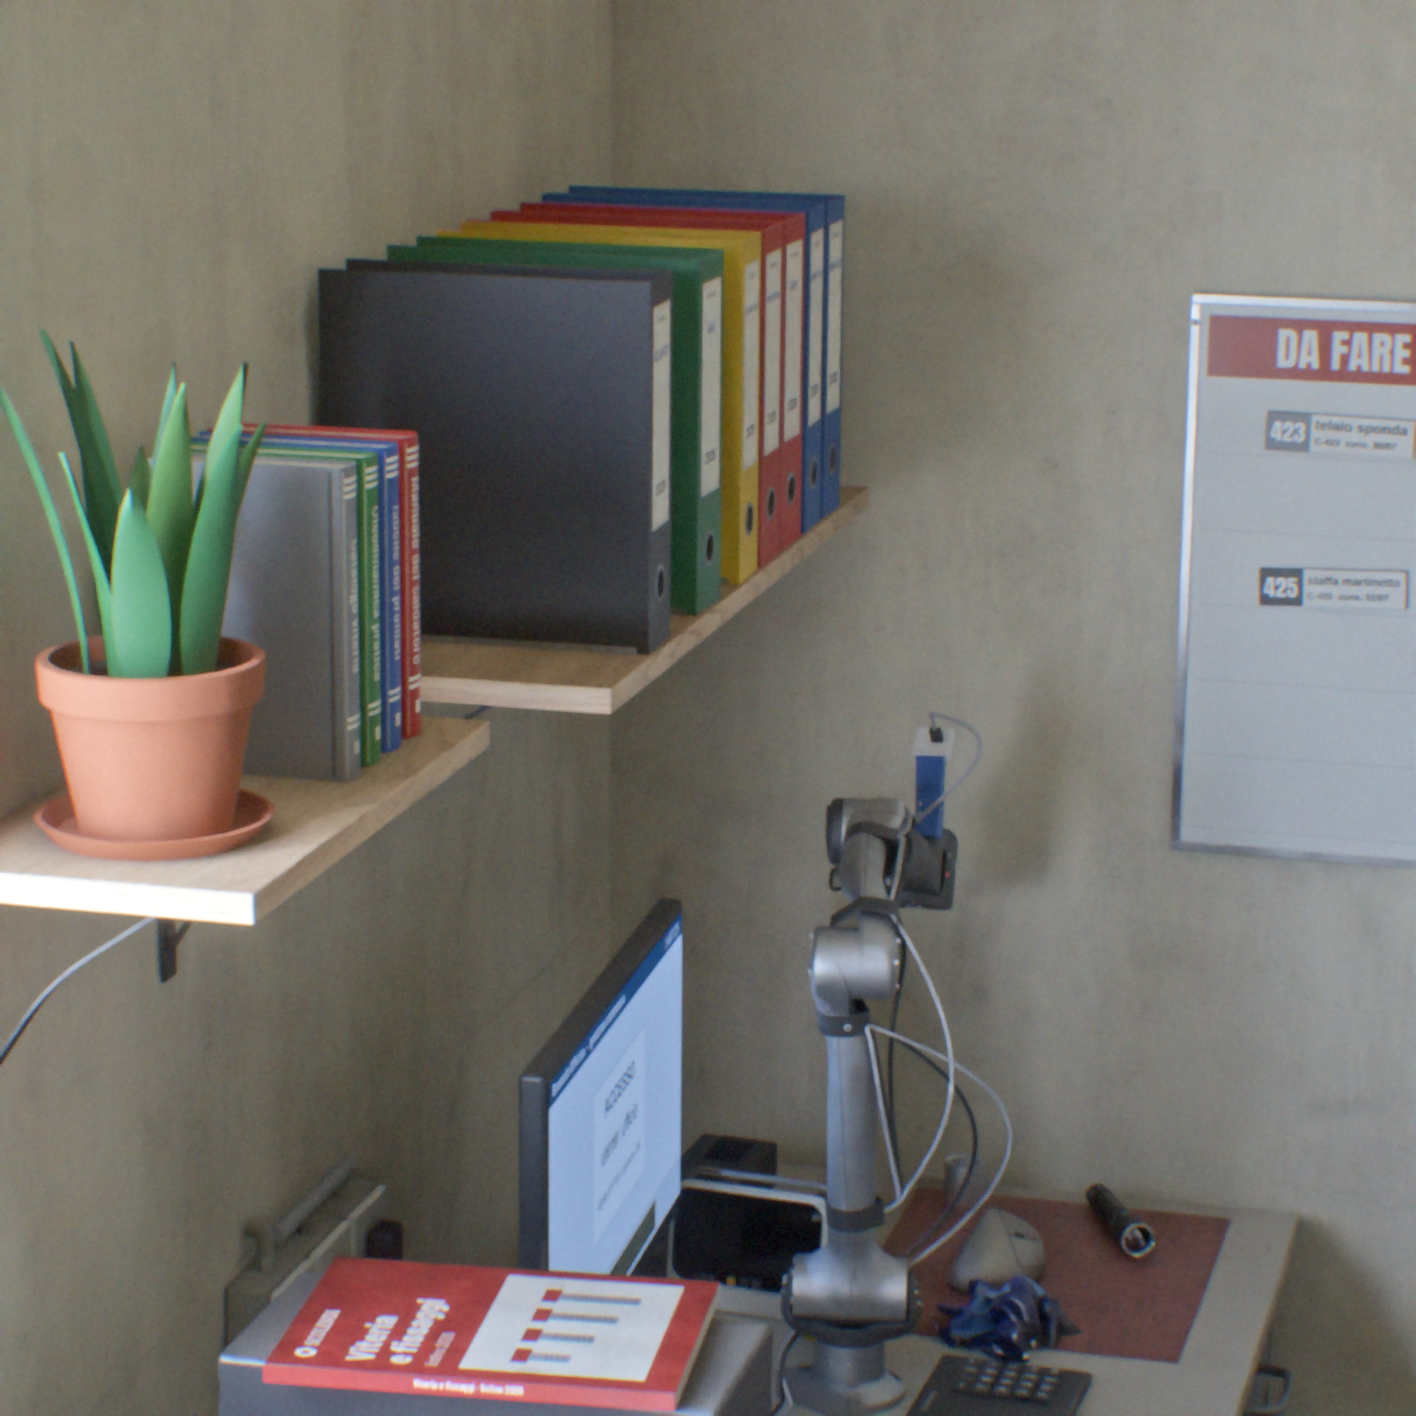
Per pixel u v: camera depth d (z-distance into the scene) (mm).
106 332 2810
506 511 3200
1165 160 3904
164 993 3010
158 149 2879
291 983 3286
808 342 3687
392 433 2890
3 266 2634
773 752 4163
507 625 3224
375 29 3319
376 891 3484
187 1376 3118
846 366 4041
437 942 3668
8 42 2616
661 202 3756
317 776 2792
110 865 2569
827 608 4109
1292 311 3892
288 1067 3294
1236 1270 3903
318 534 2747
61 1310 2860
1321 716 3983
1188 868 4073
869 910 3414
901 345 4020
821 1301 3544
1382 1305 4132
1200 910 4081
